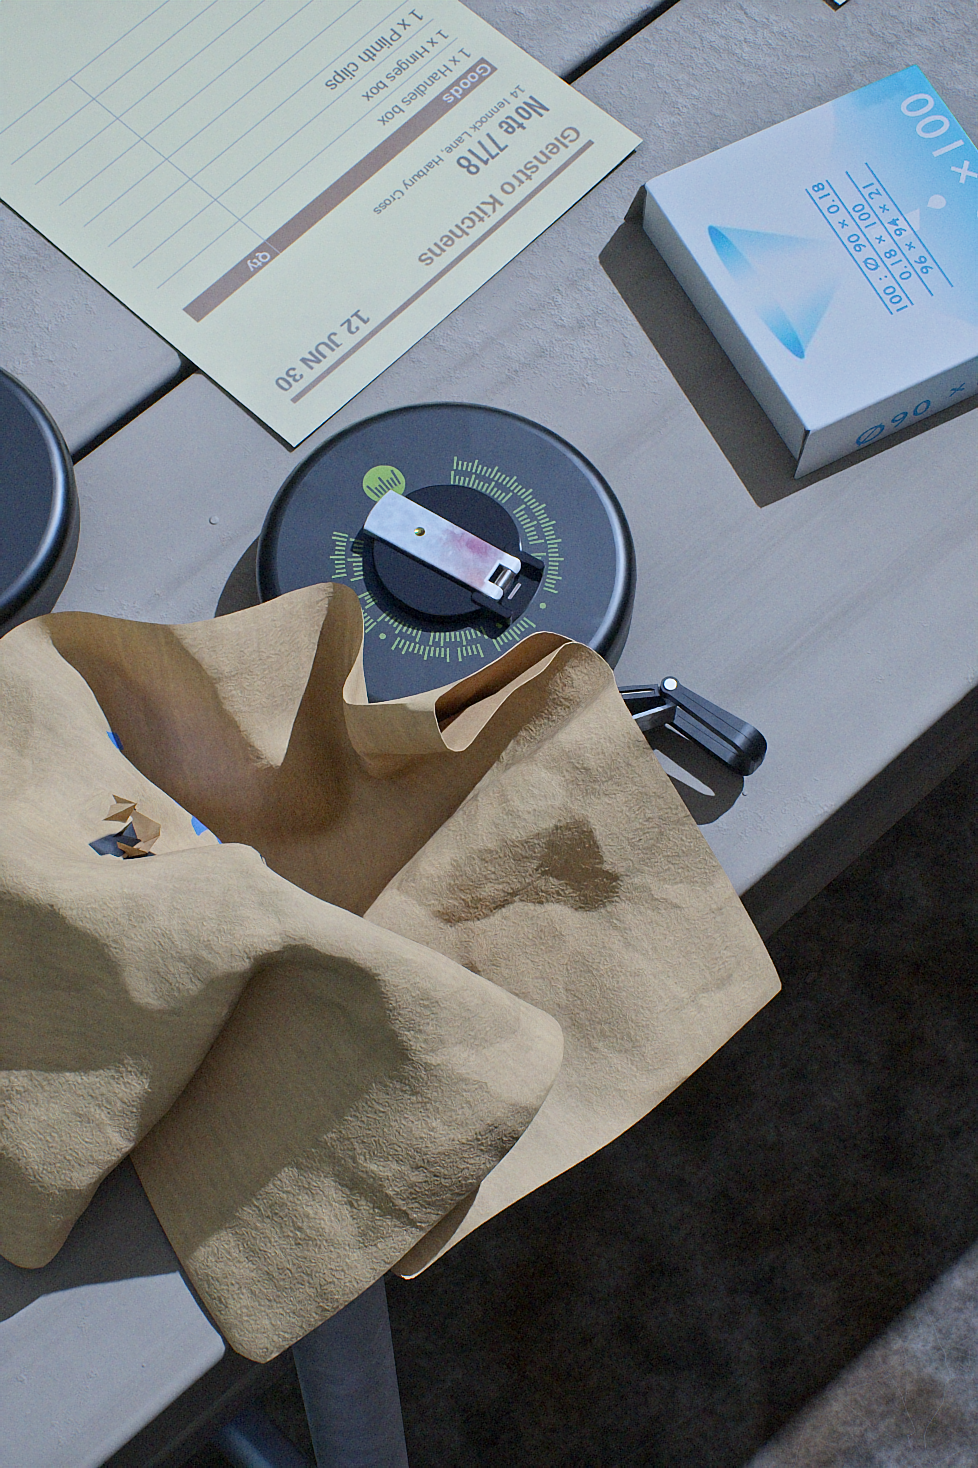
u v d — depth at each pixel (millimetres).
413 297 1006
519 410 990
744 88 1042
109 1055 838
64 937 828
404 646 928
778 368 974
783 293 985
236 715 896
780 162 1005
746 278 987
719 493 980
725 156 1005
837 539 974
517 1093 853
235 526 971
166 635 885
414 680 923
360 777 931
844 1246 1661
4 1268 875
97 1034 838
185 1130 875
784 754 944
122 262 1009
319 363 995
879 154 1007
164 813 881
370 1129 849
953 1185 1676
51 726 875
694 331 1003
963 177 1004
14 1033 846
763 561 970
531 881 889
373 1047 840
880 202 1000
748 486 981
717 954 911
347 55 1043
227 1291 867
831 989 1719
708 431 989
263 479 978
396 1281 1648
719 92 1041
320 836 926
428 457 953
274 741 905
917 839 1756
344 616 905
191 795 917
